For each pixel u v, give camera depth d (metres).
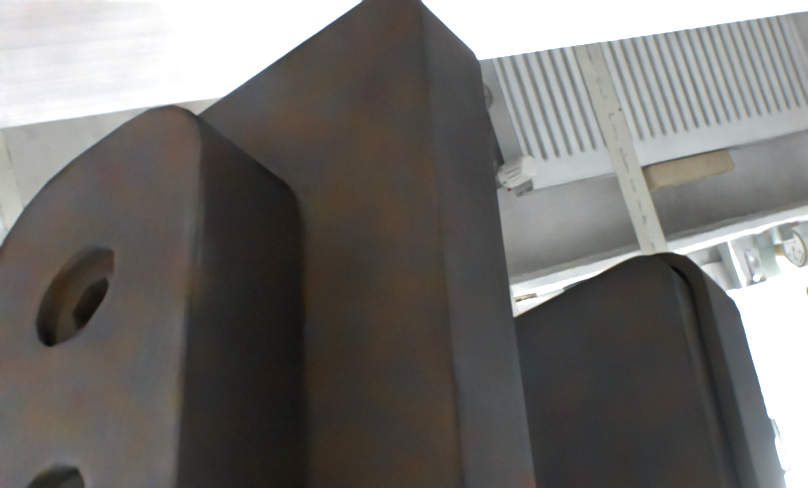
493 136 2.709
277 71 0.074
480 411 0.053
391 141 0.063
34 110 0.237
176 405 0.051
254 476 0.053
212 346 0.054
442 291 0.055
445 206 0.059
